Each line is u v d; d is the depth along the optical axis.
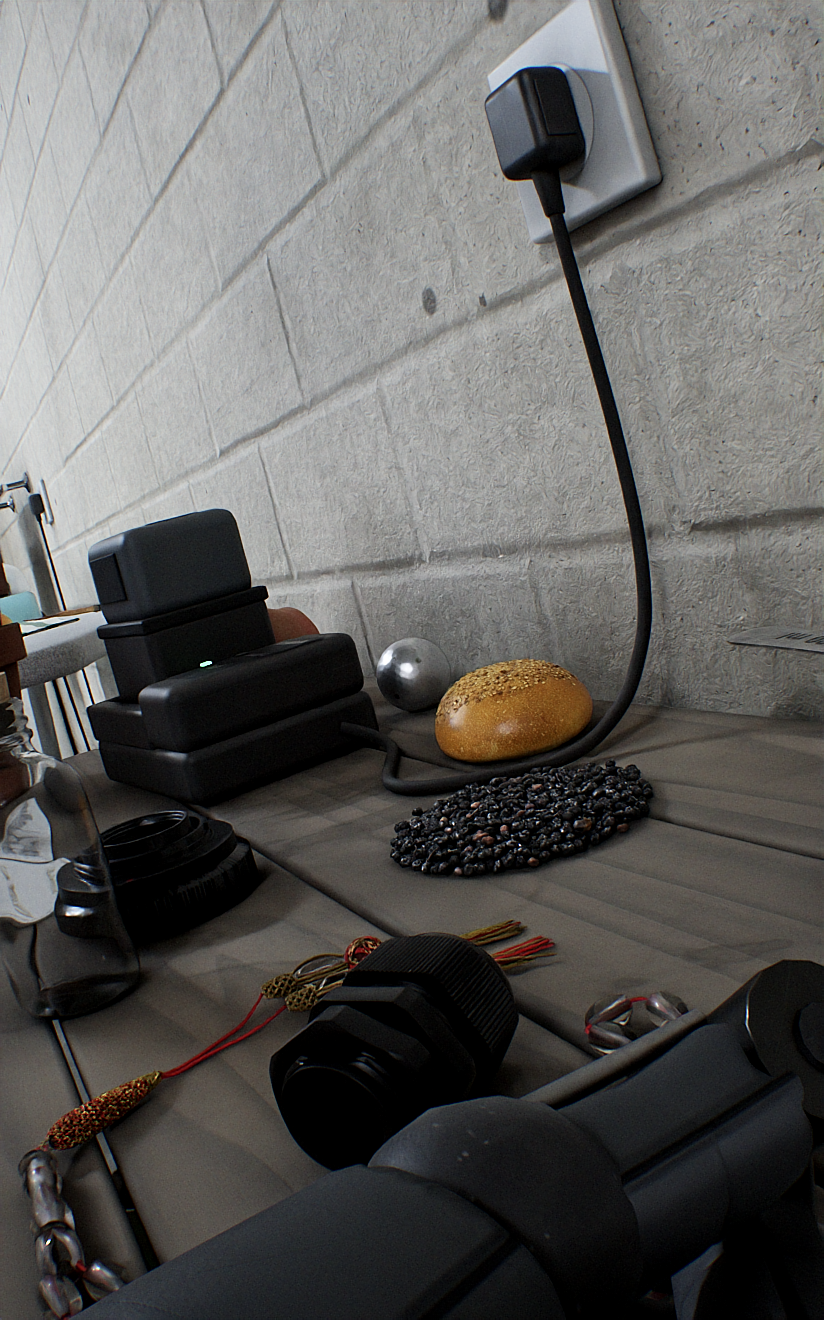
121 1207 0.203
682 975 0.241
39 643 0.957
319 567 0.851
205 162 0.821
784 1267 0.070
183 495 1.153
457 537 0.636
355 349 0.683
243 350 0.864
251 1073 0.246
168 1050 0.268
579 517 0.520
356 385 0.697
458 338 0.569
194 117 0.815
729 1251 0.072
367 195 0.609
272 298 0.779
